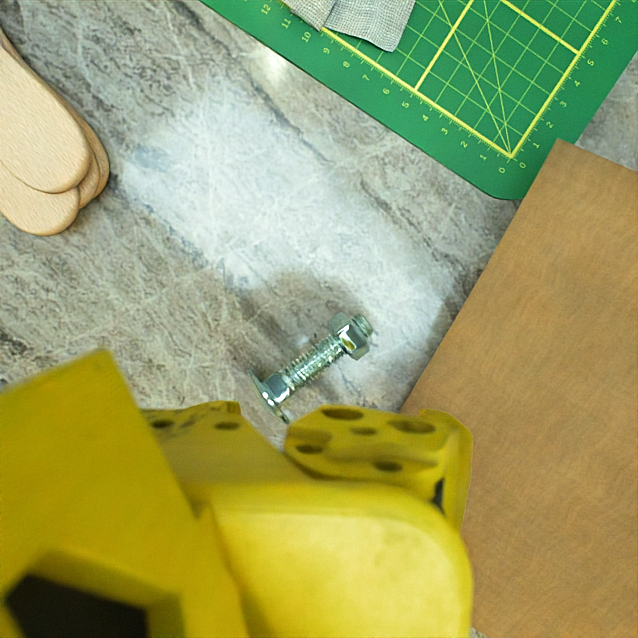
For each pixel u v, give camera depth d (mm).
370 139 229
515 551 224
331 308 238
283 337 239
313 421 69
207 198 232
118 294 237
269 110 228
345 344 220
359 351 223
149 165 230
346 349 221
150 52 225
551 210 196
